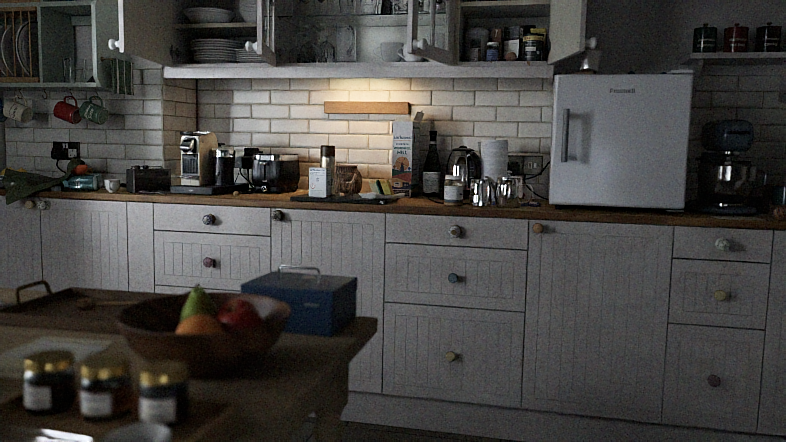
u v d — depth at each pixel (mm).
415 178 3026
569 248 2425
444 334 2563
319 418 1405
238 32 3094
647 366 2406
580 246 2416
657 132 2345
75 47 3120
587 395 2465
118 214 2829
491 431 2613
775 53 2515
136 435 814
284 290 1325
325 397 1386
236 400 981
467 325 2539
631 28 2850
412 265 2564
